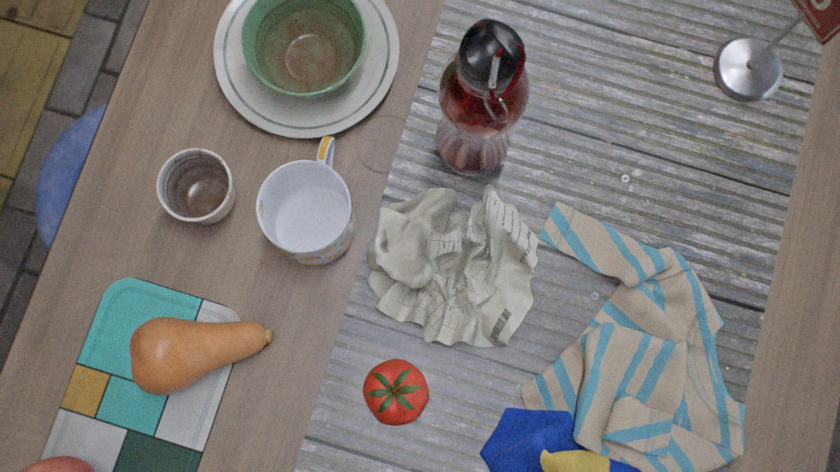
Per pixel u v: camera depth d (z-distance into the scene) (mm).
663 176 786
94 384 742
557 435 717
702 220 778
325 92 743
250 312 758
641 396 737
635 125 796
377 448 734
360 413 740
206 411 738
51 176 1086
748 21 819
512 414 732
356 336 753
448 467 732
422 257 726
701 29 816
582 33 814
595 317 757
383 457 733
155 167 784
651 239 774
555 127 795
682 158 790
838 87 807
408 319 742
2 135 1568
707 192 784
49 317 755
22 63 1600
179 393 741
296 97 763
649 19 818
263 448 734
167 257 767
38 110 1582
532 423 732
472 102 603
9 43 1604
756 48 803
